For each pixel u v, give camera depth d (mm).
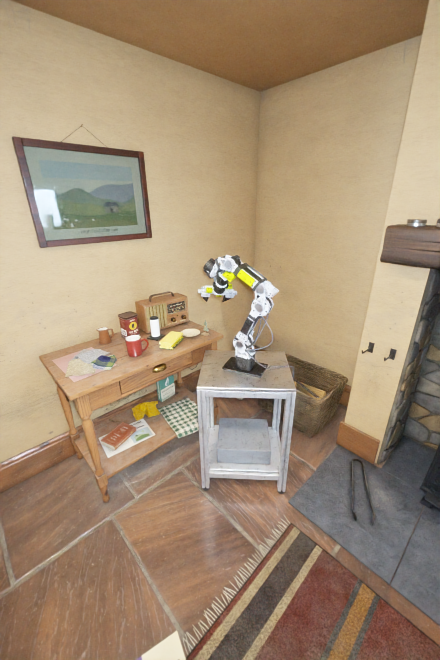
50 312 1547
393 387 1560
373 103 1615
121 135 1540
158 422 1884
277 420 1812
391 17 1267
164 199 1812
